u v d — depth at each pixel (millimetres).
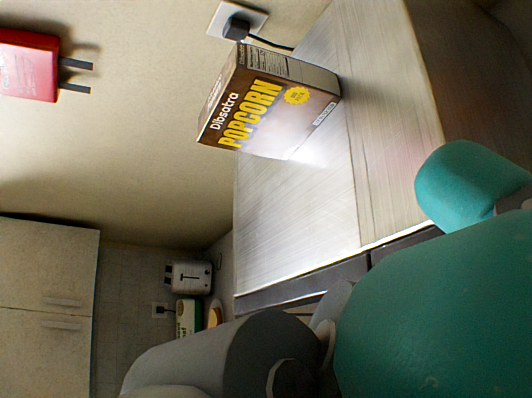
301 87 421
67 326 1362
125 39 644
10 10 537
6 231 1395
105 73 727
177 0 572
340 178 427
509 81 425
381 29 389
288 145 521
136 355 1753
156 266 1959
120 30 622
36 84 675
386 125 366
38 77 656
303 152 515
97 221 1594
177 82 773
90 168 1122
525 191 64
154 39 652
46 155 1028
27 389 1228
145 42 657
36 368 1274
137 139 979
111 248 1883
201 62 719
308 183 491
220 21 613
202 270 1719
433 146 306
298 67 428
